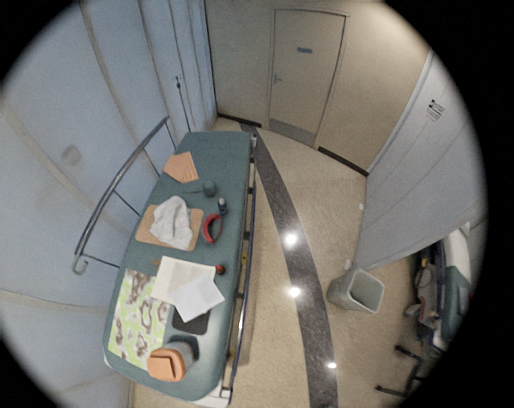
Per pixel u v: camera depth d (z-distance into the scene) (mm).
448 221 283
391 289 986
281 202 1721
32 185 301
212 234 761
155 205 882
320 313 1043
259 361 877
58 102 316
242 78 2069
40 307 276
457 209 229
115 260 841
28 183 282
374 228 1132
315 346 881
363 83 1039
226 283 626
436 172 428
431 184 473
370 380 504
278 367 825
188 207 861
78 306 493
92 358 453
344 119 1577
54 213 422
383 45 511
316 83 1474
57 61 206
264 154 2222
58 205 442
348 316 969
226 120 2966
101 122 602
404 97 755
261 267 1343
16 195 232
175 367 326
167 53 931
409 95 687
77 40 224
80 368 337
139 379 362
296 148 2294
